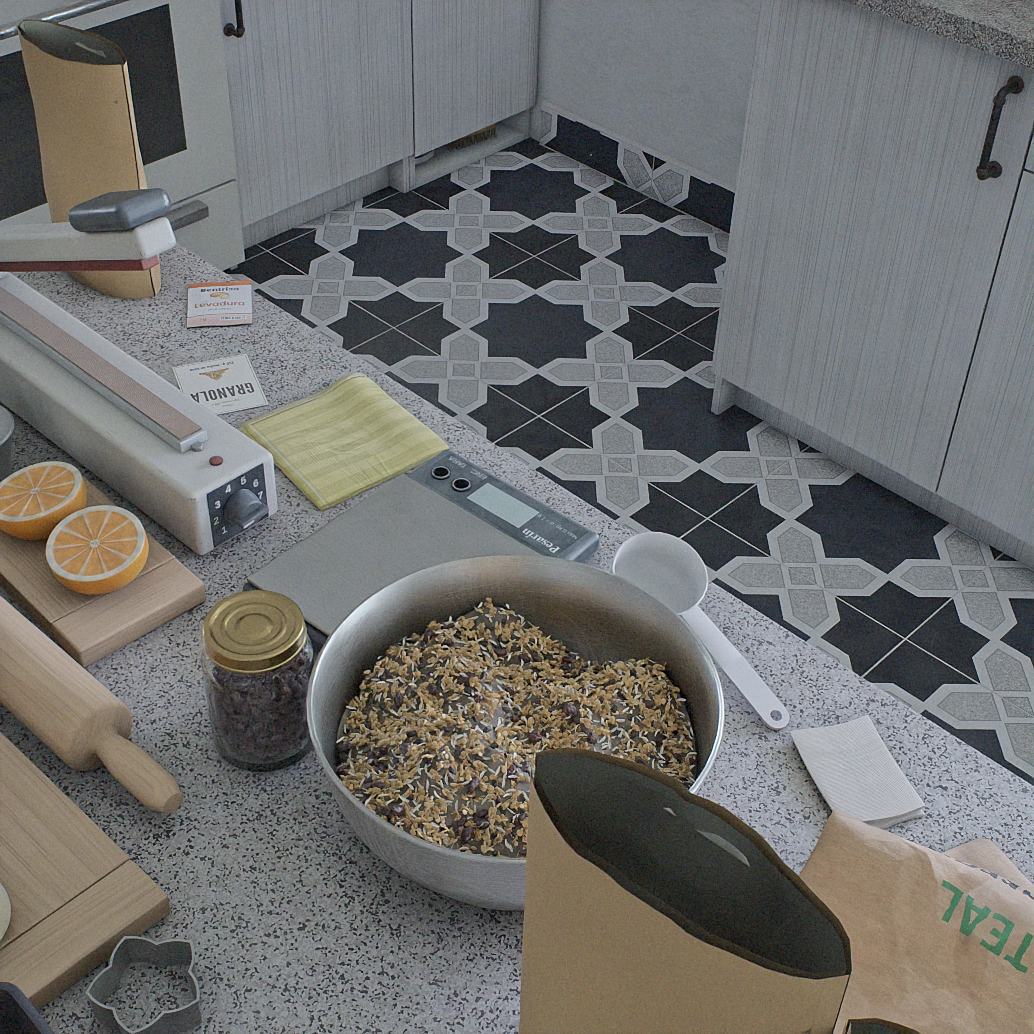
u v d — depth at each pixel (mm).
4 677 1053
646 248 3349
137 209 1082
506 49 3493
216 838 1009
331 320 3100
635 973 684
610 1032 721
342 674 1008
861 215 2412
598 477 2738
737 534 2629
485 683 1002
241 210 3147
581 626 1070
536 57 3581
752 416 2890
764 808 1040
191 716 1089
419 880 904
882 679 2377
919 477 2575
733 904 704
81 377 1272
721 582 2536
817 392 2653
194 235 3016
